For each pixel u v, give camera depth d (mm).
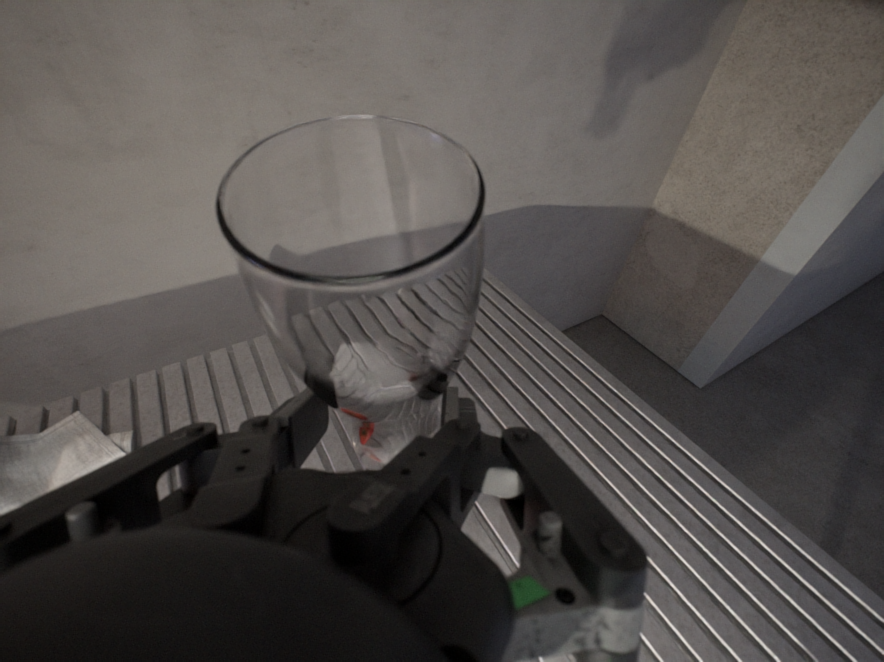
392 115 889
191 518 71
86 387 910
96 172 684
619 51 1113
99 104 635
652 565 418
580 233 1571
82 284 778
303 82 761
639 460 513
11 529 79
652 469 500
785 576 416
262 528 78
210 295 927
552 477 96
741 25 1283
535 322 705
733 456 1543
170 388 546
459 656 57
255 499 76
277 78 736
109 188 707
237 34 669
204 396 540
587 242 1639
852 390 1853
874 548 1315
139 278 824
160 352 951
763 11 1228
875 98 1088
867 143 1126
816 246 1290
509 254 1418
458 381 588
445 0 802
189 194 777
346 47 763
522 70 990
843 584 414
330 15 719
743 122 1355
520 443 114
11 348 783
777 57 1232
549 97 1085
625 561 70
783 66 1227
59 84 600
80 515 84
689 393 1774
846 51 1108
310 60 745
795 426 1673
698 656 361
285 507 87
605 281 1944
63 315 794
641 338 1984
